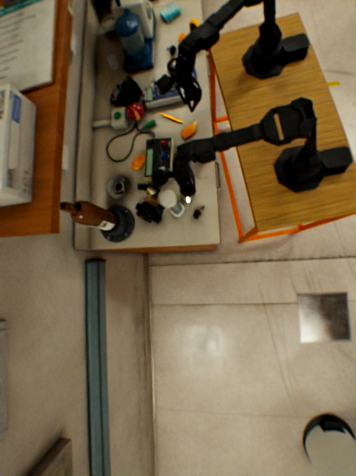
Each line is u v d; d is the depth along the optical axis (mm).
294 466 1461
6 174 357
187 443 1620
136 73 1042
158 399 1703
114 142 1018
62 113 439
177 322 1747
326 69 1746
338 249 1581
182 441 1629
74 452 778
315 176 878
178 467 1610
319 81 926
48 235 754
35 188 411
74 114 934
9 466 528
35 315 671
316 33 1798
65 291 822
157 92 960
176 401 1675
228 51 1027
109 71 1075
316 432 1408
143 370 1572
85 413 869
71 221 886
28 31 464
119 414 1156
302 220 878
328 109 906
